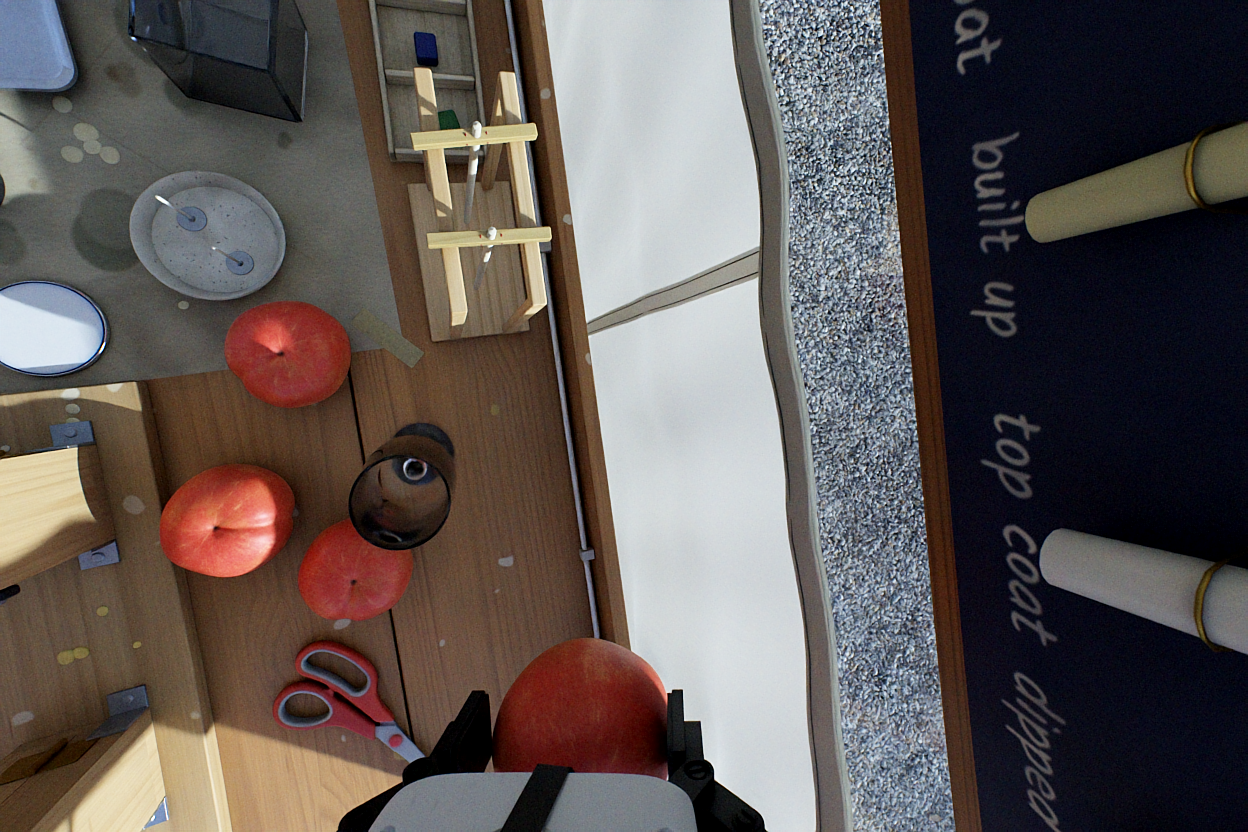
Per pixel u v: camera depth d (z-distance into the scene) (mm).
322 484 470
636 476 743
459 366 504
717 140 404
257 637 458
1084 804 179
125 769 388
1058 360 164
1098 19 144
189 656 429
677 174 477
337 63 463
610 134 616
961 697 218
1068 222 141
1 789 351
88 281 415
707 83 404
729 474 470
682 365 506
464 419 507
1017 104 164
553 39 790
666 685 726
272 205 451
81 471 385
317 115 459
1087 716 173
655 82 486
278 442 458
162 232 424
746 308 391
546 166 483
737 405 431
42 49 402
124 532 412
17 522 328
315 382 407
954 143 185
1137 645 157
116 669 414
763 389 392
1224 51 124
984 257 181
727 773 533
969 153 180
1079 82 149
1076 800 181
